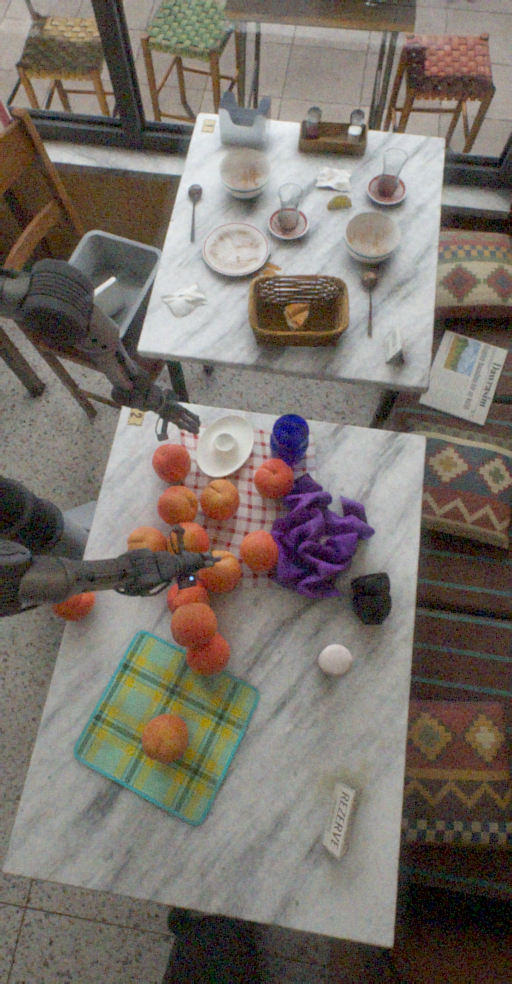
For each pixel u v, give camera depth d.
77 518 1.546
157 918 1.467
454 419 1.408
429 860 1.102
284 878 0.841
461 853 1.105
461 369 1.444
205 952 1.246
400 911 1.141
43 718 0.918
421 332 1.144
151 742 0.832
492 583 1.274
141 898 0.835
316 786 0.880
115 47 1.376
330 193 1.265
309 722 0.910
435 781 1.061
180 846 0.856
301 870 0.844
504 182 1.560
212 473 1.035
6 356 1.727
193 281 1.193
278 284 1.187
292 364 1.124
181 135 1.594
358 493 1.035
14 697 1.648
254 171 1.263
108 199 1.822
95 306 0.679
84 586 0.655
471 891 1.088
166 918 1.467
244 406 1.944
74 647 0.953
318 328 1.147
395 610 0.966
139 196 1.789
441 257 1.462
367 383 1.120
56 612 0.906
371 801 0.872
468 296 1.429
